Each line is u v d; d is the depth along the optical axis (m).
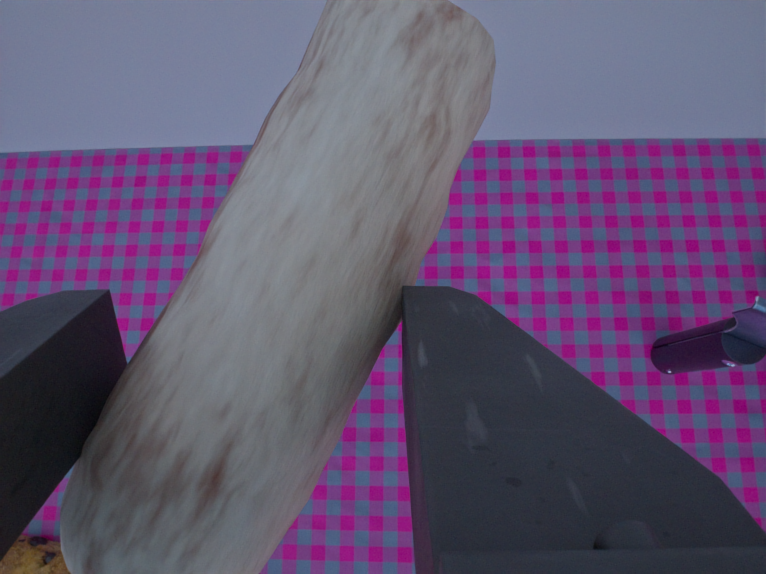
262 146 0.107
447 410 0.068
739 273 0.430
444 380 0.075
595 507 0.053
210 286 0.095
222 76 0.378
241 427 0.090
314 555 0.397
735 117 0.424
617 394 0.413
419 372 0.077
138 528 0.085
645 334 0.422
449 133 0.108
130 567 0.085
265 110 0.422
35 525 0.412
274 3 0.307
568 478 0.057
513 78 0.378
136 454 0.088
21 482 0.079
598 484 0.056
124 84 0.386
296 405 0.094
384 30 0.103
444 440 0.063
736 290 0.426
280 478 0.095
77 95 0.400
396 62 0.102
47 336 0.088
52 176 0.483
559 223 0.447
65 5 0.307
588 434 0.064
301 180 0.098
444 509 0.053
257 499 0.094
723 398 0.408
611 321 0.426
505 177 0.459
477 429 0.065
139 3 0.306
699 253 0.435
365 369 0.106
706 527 0.050
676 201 0.447
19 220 0.474
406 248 0.105
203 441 0.088
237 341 0.092
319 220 0.095
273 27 0.328
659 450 0.061
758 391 0.407
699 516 0.052
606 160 0.458
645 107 0.412
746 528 0.050
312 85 0.105
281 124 0.106
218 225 0.102
